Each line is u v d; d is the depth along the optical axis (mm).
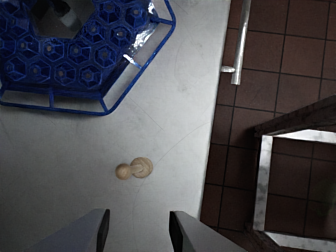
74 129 347
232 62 1267
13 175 346
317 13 1268
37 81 317
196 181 335
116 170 231
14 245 339
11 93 355
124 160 341
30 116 351
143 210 335
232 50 1272
